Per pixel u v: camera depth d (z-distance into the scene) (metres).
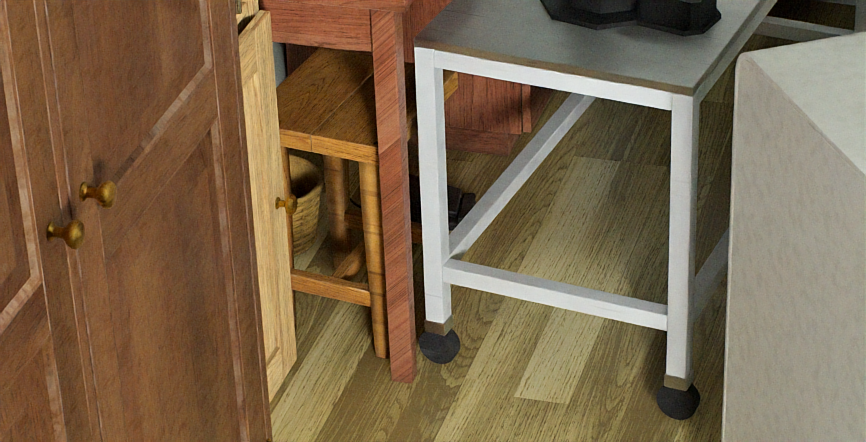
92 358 2.537
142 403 2.701
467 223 4.019
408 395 3.936
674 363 3.784
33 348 2.384
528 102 4.552
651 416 3.858
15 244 2.321
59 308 2.435
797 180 2.980
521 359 4.018
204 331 2.873
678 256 3.677
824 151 2.881
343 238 4.234
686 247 3.662
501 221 4.422
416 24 4.533
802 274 3.021
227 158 2.872
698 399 3.824
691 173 3.593
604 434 3.819
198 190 2.795
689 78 3.538
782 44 5.029
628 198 4.480
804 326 3.046
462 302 4.182
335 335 4.103
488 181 4.556
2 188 2.275
